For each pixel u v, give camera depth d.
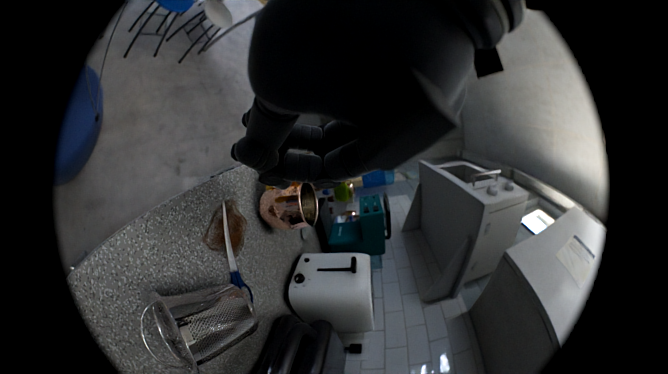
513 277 0.167
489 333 0.173
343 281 0.296
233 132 1.284
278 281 0.299
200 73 0.807
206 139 0.973
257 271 0.247
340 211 1.087
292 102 0.051
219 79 1.038
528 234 0.414
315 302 0.278
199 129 0.898
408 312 0.437
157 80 0.445
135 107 0.347
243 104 1.420
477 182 0.428
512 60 0.464
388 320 0.434
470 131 1.805
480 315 0.253
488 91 1.089
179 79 0.625
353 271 0.297
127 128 0.327
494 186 0.323
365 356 0.318
